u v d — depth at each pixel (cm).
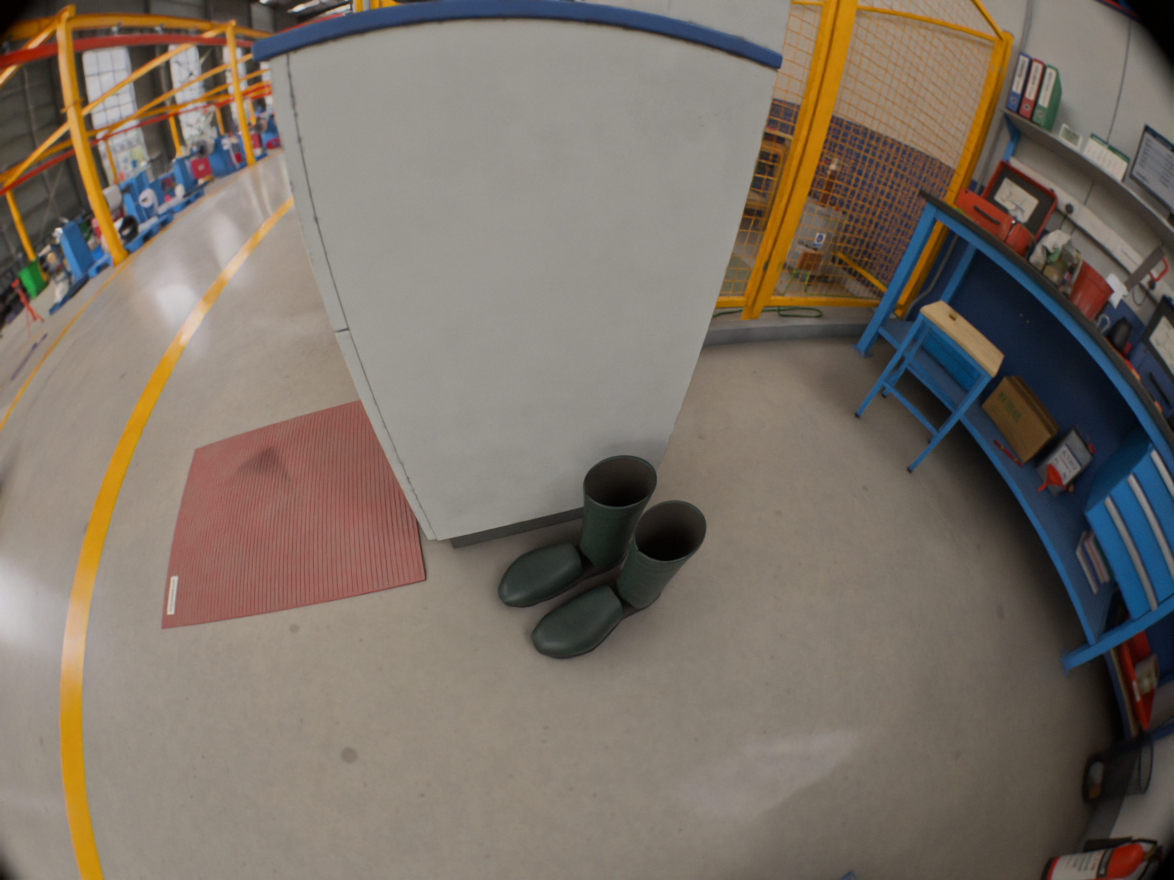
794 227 114.0
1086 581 61.3
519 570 77.2
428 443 56.9
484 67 23.1
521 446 64.3
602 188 35.8
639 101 28.9
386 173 27.9
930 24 67.4
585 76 25.9
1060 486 82.7
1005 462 94.1
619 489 73.8
